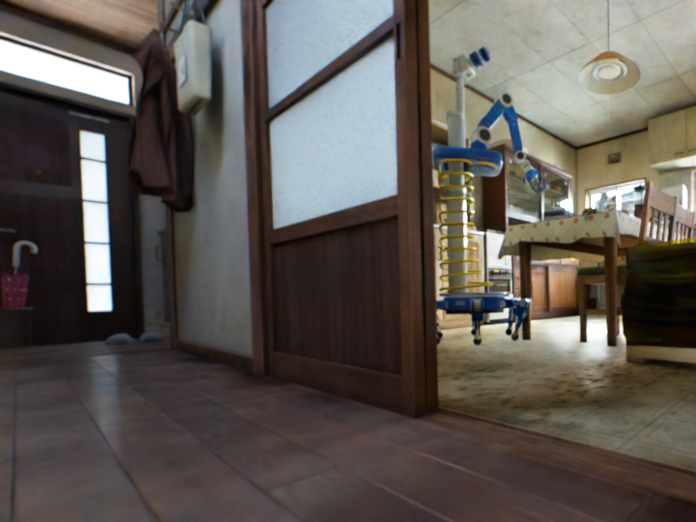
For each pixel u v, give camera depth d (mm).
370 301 971
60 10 2727
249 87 1331
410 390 863
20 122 2779
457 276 2238
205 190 1714
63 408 980
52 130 2895
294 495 531
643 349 1483
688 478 568
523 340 2287
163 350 2081
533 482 558
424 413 880
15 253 2408
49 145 2884
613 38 3115
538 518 468
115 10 2734
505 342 2204
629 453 653
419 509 491
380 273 940
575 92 3941
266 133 1310
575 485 547
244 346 1477
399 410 892
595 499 509
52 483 576
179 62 1519
